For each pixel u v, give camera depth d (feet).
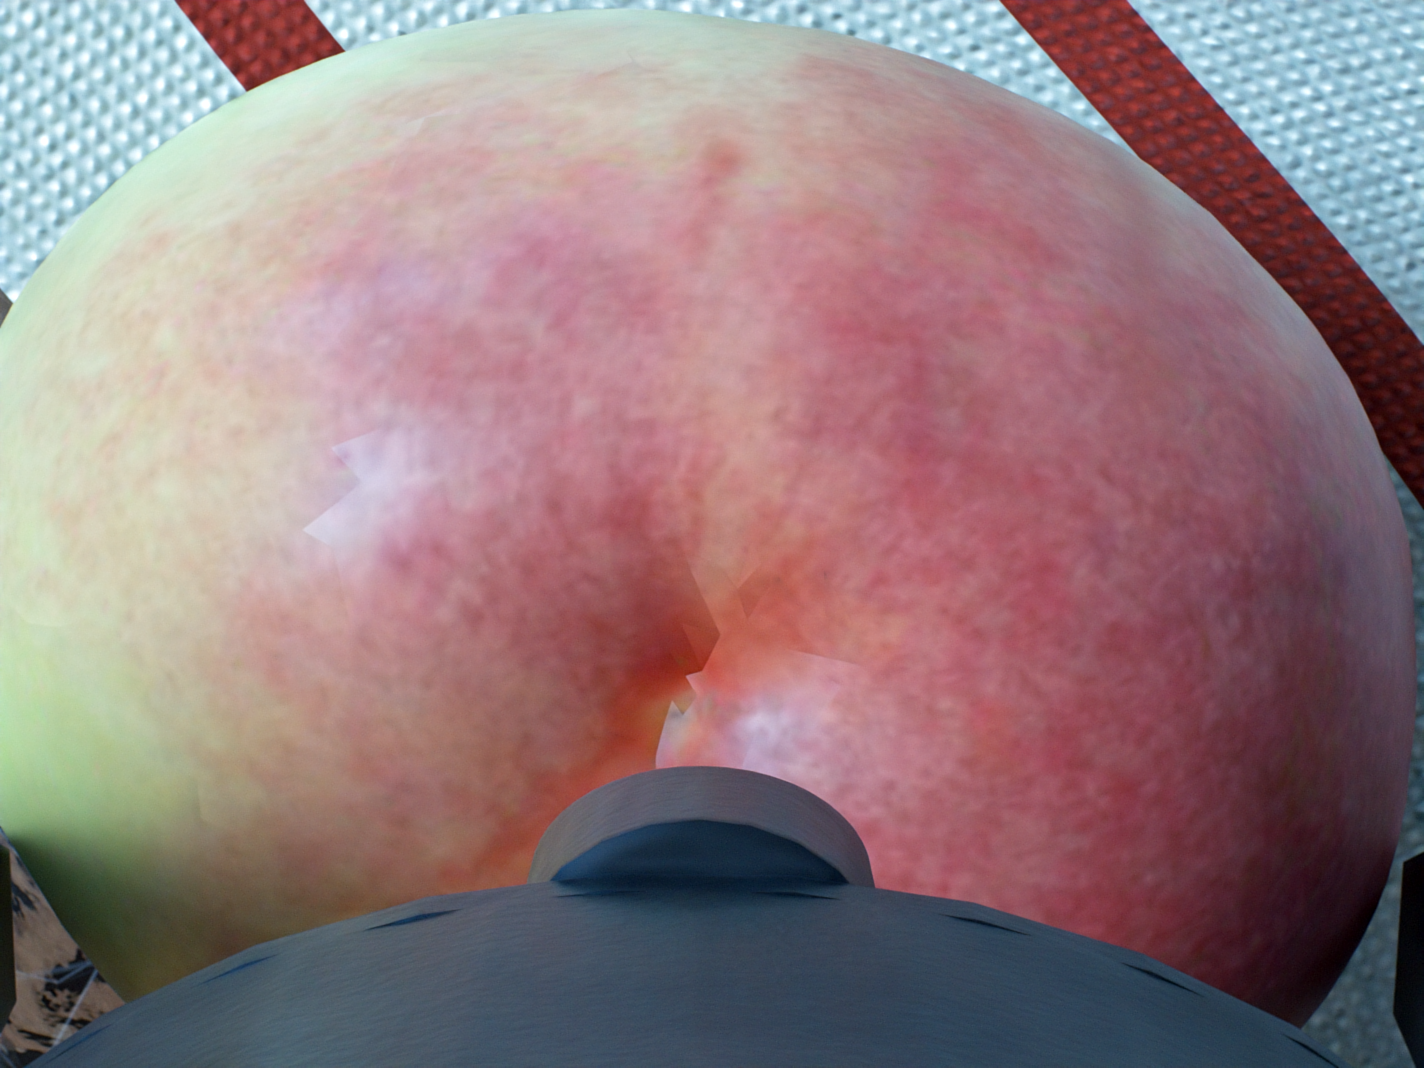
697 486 0.502
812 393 0.503
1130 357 0.524
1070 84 0.720
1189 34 0.717
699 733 0.516
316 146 0.547
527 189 0.523
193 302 0.531
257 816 0.520
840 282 0.511
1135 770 0.513
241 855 0.524
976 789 0.506
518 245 0.515
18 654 0.545
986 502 0.505
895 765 0.506
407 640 0.505
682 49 0.554
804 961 0.251
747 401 0.503
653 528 0.503
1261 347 0.552
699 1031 0.229
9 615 0.546
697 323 0.506
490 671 0.507
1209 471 0.524
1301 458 0.542
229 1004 0.261
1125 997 0.261
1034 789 0.508
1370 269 0.732
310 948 0.272
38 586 0.539
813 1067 0.222
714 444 0.502
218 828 0.524
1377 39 0.719
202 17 0.709
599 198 0.519
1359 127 0.724
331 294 0.518
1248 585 0.523
